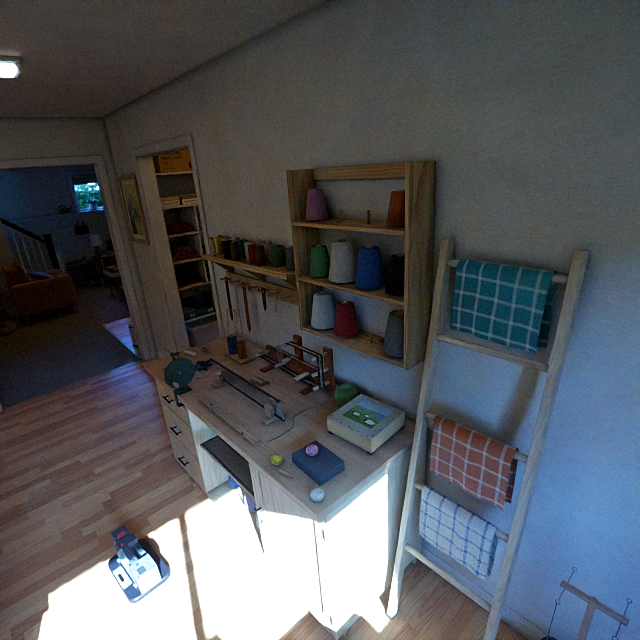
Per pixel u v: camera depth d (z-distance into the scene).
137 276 4.060
